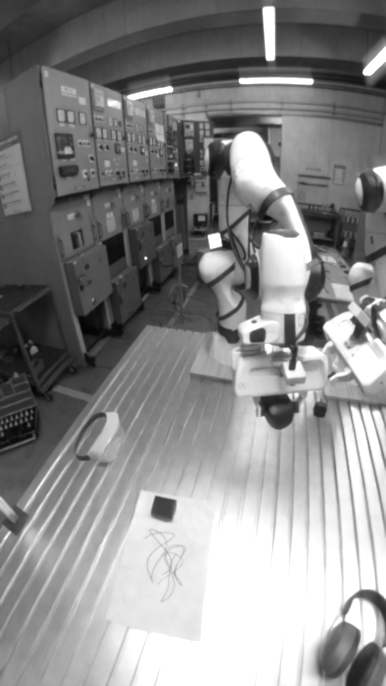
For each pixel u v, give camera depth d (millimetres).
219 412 858
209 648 364
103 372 2512
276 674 323
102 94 1908
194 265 4977
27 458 1701
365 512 541
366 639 330
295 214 527
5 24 1773
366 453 677
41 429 1932
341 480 623
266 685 305
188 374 1018
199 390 963
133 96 4618
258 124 6959
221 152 616
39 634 358
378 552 458
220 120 7105
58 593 429
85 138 1883
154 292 4020
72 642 358
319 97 4820
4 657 307
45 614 391
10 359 2284
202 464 719
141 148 2793
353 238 5919
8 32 2480
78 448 751
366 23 2054
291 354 492
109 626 398
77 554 503
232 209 771
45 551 499
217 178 694
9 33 2513
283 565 479
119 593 444
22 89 1346
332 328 526
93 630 381
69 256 2144
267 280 429
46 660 323
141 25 2647
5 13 1603
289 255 399
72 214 2084
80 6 2459
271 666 329
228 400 899
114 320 3021
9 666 297
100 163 2154
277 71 4782
